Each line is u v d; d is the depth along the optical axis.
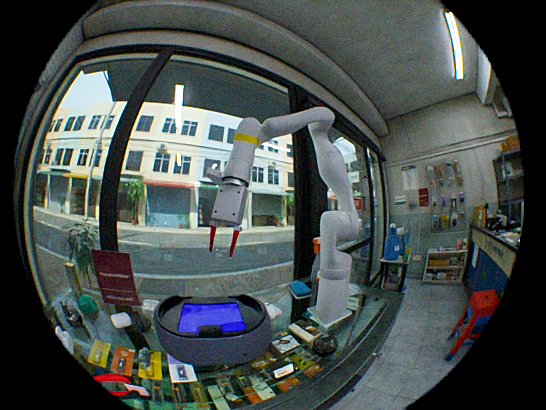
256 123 0.388
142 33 0.360
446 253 0.936
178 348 0.127
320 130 0.529
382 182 2.076
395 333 0.564
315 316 0.324
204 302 0.300
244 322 0.242
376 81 1.273
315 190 0.895
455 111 0.721
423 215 1.465
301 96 1.093
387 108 1.733
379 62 0.953
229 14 0.510
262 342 0.197
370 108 1.543
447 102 0.815
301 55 0.958
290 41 0.809
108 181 0.391
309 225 0.912
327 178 0.426
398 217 1.882
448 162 1.041
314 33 0.837
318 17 0.631
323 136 0.524
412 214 1.651
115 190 0.415
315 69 1.112
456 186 0.931
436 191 1.277
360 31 0.648
